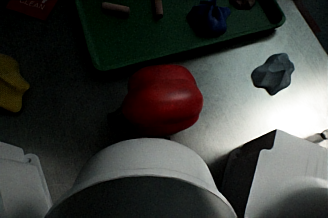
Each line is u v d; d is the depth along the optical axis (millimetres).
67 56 288
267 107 288
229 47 313
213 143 268
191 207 58
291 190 179
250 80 299
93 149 254
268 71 289
